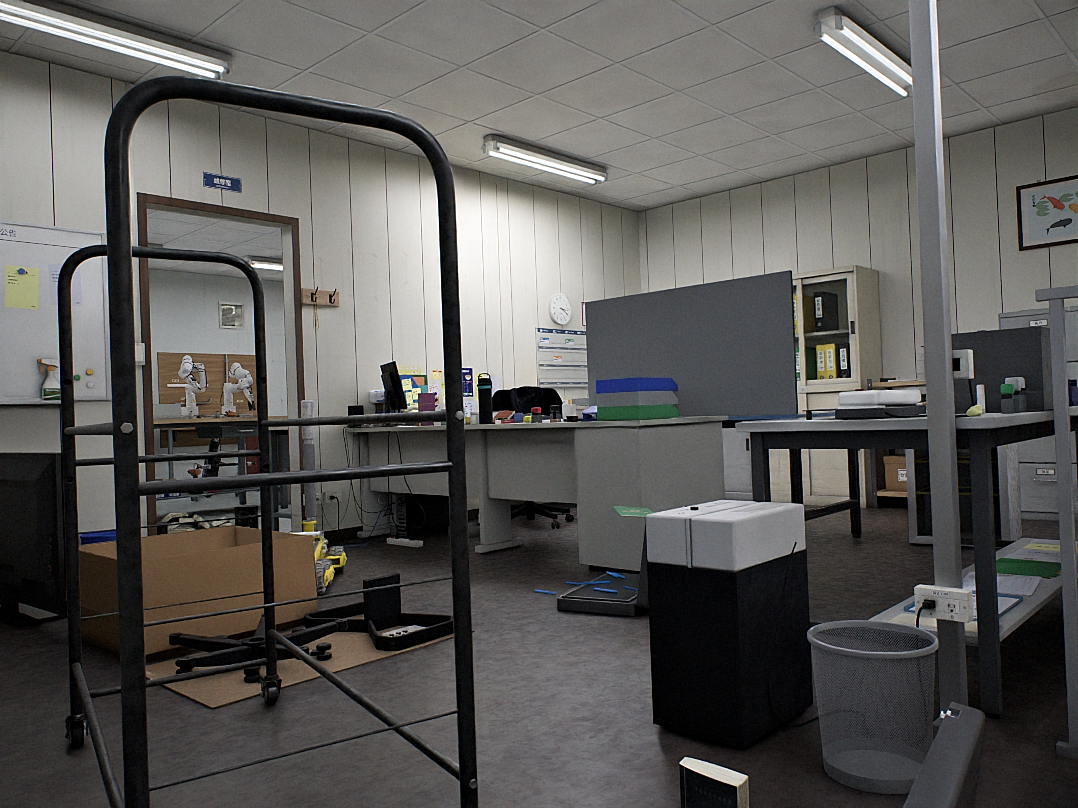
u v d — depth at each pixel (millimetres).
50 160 4274
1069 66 4852
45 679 2654
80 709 2063
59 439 4256
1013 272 5824
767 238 7100
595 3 3884
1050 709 2075
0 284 4079
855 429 2218
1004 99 5352
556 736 2025
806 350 6621
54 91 4300
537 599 3523
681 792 1300
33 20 3716
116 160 1070
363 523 5463
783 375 4294
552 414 4322
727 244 7364
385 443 5416
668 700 2018
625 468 3947
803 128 5766
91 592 3022
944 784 917
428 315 6069
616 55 4462
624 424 3931
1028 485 5235
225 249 8984
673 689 2008
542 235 7008
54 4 3674
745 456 6804
